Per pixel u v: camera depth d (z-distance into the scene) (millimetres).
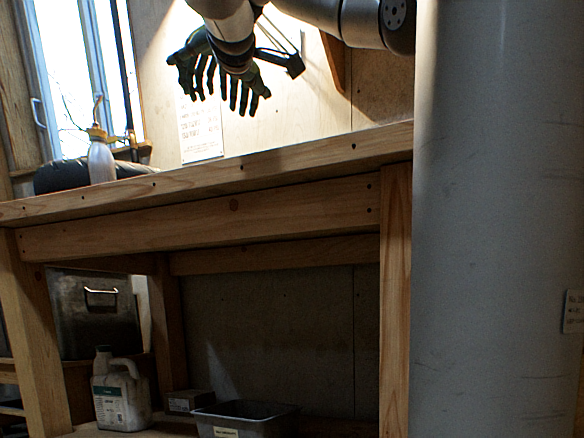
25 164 2048
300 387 1618
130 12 1569
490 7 269
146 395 1418
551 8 261
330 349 1528
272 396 1684
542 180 284
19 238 1201
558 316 309
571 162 284
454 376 331
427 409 358
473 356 320
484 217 295
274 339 1620
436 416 350
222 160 783
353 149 677
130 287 1762
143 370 1860
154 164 1679
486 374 319
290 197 822
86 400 1640
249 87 752
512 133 279
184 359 1809
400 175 703
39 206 1025
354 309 1455
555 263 299
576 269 307
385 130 650
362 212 769
